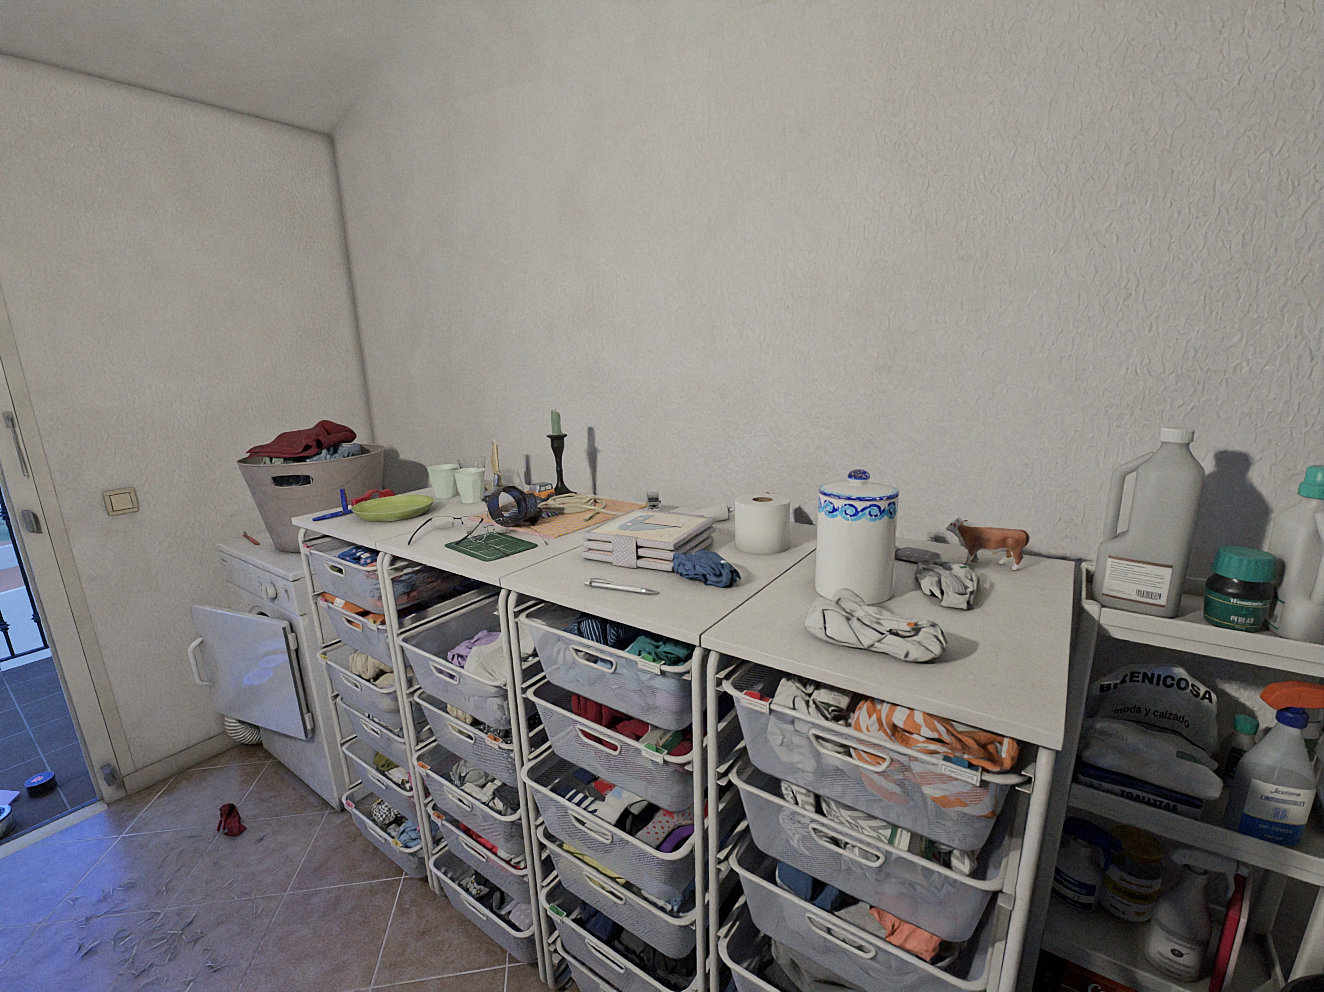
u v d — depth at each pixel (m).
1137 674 1.006
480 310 2.019
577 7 1.506
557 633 1.008
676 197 1.494
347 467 1.853
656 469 1.719
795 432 1.442
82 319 1.794
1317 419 0.913
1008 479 1.192
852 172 1.240
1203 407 0.992
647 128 1.499
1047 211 1.061
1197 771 0.889
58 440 1.782
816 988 0.905
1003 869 0.692
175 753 2.125
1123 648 1.135
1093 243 1.032
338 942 1.475
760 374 1.464
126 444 1.918
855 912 0.892
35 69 1.639
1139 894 1.060
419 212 2.100
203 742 2.188
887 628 0.742
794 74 1.264
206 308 2.054
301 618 1.737
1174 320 0.990
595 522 1.407
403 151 2.081
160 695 2.071
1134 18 0.936
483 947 1.454
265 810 1.936
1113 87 0.970
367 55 1.848
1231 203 0.918
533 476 2.040
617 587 0.993
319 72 1.898
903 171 1.184
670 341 1.597
